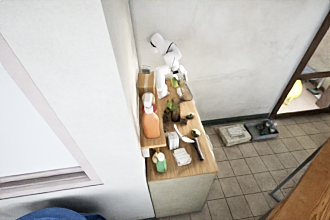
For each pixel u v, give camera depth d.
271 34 1.627
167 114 1.437
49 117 0.581
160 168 1.032
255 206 1.681
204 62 1.740
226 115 2.372
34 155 0.834
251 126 2.404
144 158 1.097
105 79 0.507
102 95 0.546
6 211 1.044
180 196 1.308
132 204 1.259
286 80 2.067
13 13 0.365
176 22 1.436
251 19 1.503
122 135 0.697
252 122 2.344
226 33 1.561
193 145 1.181
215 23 1.485
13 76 0.463
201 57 1.696
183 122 1.325
